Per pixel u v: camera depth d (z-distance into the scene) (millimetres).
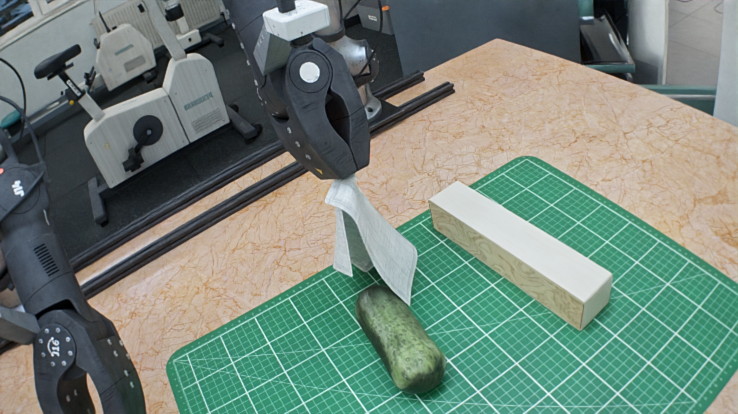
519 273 542
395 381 468
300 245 706
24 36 3773
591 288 471
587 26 1599
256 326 601
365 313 528
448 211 613
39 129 4127
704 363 410
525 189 687
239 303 641
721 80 825
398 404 478
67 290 399
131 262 730
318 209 761
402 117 906
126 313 669
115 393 374
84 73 4045
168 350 599
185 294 676
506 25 1373
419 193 737
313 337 570
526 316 525
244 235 751
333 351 549
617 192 640
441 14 1403
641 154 689
